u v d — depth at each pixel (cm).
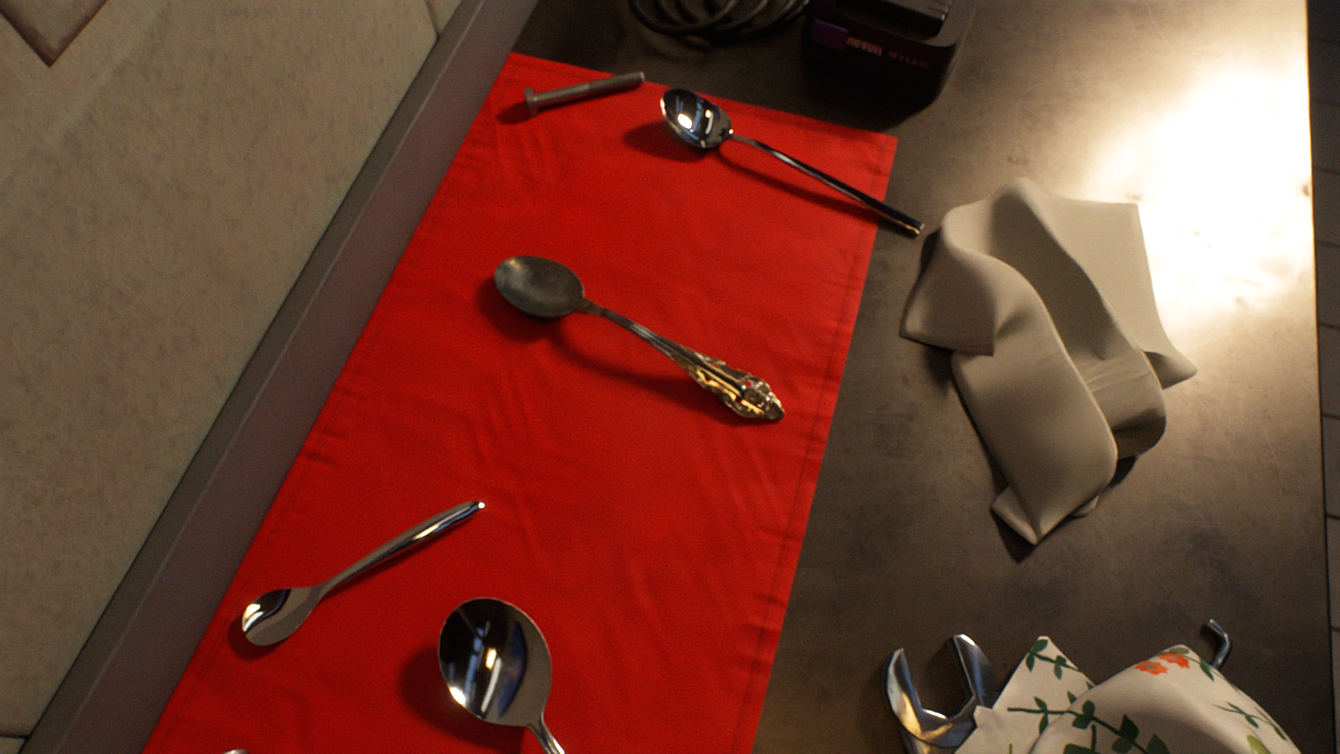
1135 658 43.2
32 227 30.3
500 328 51.6
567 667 43.0
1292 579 45.0
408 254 54.0
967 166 57.2
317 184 46.0
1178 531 46.1
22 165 29.4
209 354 41.0
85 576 36.9
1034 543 45.0
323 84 44.2
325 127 45.3
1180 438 48.5
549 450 48.1
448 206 55.7
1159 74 61.0
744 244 54.3
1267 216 55.4
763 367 50.4
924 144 58.1
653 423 48.9
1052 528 45.3
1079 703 40.2
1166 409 45.3
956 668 42.8
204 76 36.2
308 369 46.8
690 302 52.4
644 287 52.9
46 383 32.5
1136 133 58.5
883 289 52.9
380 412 49.2
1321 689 42.5
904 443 48.4
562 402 49.4
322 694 42.4
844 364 50.5
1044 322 48.6
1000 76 60.9
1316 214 167.1
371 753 41.2
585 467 47.7
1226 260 53.9
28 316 31.0
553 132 58.4
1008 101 59.8
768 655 43.2
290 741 41.4
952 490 47.2
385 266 52.2
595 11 63.7
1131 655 43.3
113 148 32.7
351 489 47.1
